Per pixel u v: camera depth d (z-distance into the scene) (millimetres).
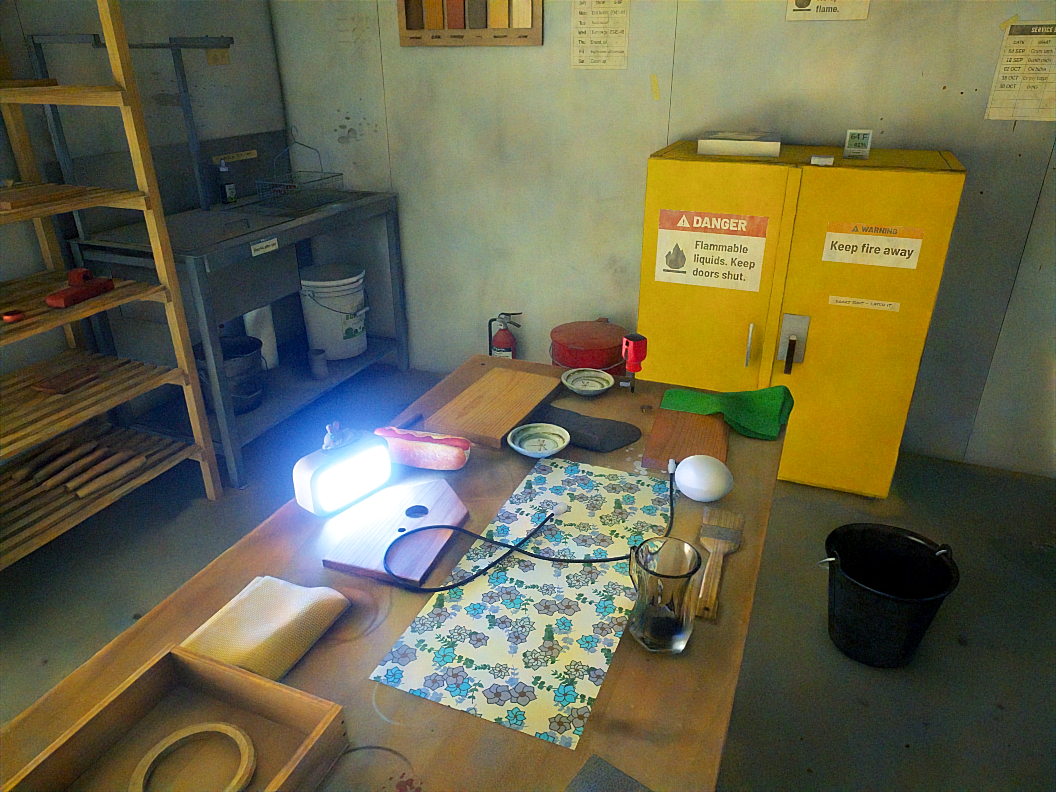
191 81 2828
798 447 2500
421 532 925
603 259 3010
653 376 2603
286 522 968
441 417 1201
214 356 2409
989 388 2642
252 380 2797
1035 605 2066
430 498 996
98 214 2552
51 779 597
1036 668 1856
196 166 2828
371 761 642
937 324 2624
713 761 641
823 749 1644
